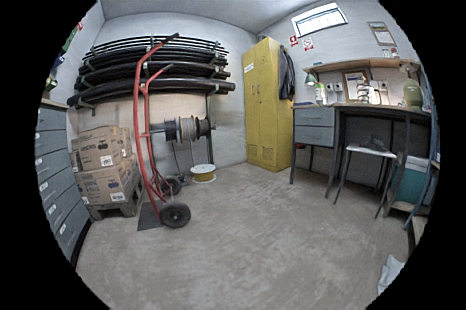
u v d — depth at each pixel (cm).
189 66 94.5
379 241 18.2
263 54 119.3
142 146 106.1
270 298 19.0
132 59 68.4
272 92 123.2
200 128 115.0
